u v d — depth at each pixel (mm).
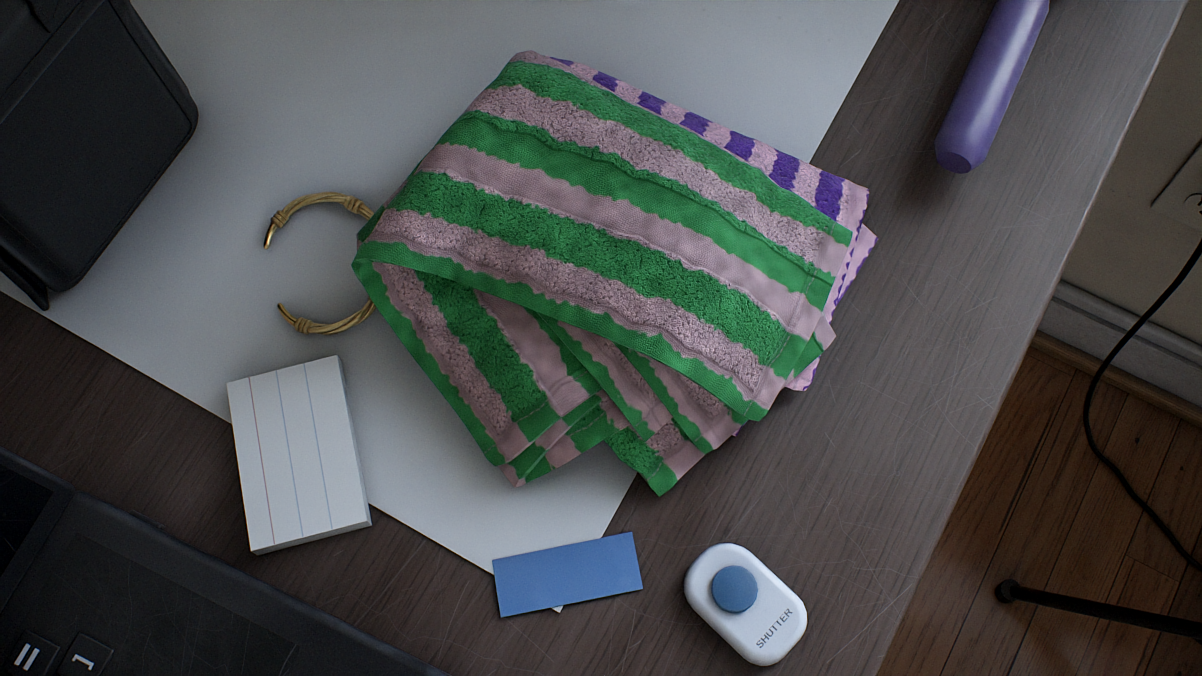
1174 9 609
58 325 572
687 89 602
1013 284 561
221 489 542
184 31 625
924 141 589
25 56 467
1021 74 573
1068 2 613
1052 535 1256
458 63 612
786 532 526
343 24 623
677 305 502
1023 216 573
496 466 539
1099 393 1307
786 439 540
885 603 514
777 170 563
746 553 513
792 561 521
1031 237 569
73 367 564
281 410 543
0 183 494
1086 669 1209
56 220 535
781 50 608
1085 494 1270
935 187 580
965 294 561
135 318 571
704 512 530
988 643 1221
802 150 588
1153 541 1250
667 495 533
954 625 1229
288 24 624
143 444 550
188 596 509
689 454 527
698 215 515
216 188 593
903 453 536
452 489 536
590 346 511
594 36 615
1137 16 609
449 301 528
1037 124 590
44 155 510
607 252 510
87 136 527
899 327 556
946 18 612
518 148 523
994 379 546
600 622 515
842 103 598
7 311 576
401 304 532
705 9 618
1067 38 606
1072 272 1218
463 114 529
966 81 566
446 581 524
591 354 511
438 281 529
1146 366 1266
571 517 530
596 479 536
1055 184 578
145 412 555
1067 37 606
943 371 548
